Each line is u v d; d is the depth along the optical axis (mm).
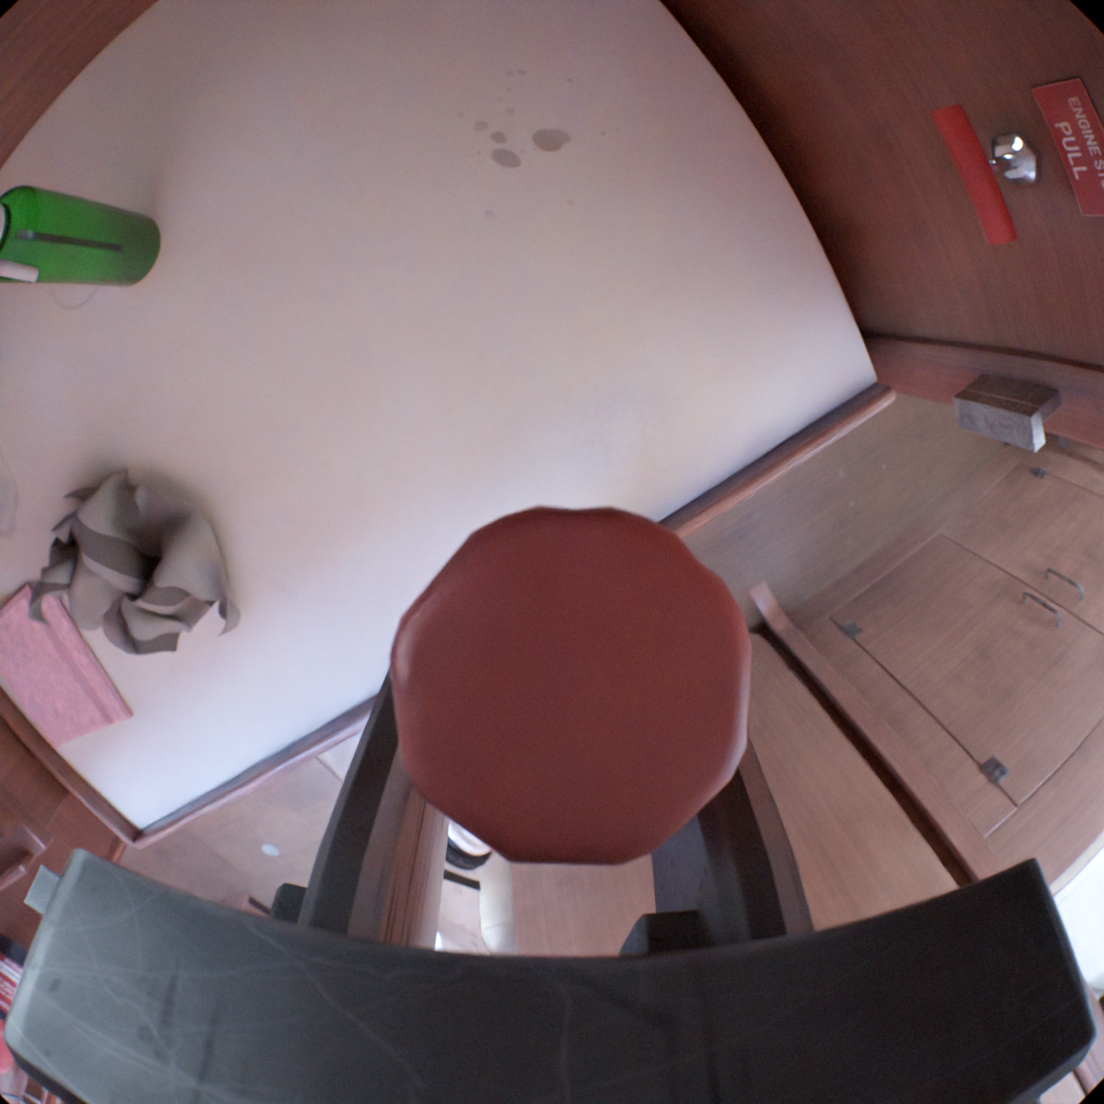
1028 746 672
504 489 321
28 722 350
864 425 1223
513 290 277
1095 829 454
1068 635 750
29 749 355
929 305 249
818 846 777
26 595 296
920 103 145
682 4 217
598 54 219
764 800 53
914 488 1310
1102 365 141
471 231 261
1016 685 781
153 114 193
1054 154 97
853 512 1317
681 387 307
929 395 290
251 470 298
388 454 305
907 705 947
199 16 164
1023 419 181
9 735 337
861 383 315
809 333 299
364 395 290
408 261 264
